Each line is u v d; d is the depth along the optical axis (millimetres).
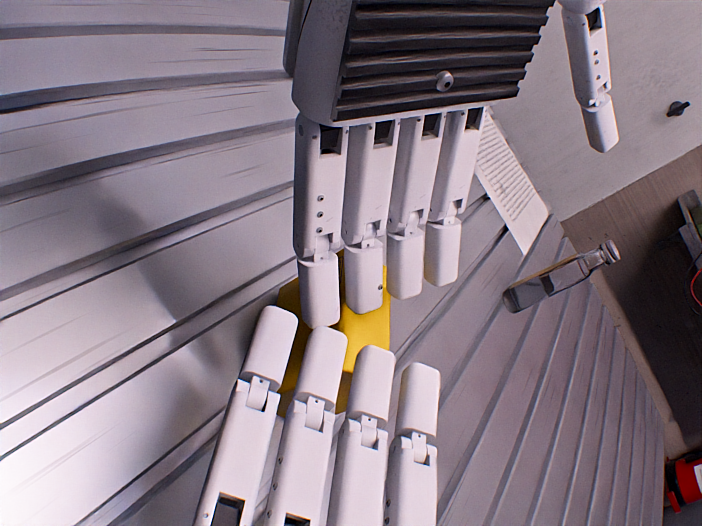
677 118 885
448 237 226
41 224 206
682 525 1415
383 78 149
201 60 337
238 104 346
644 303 1425
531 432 447
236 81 377
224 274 273
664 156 916
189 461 213
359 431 178
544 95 988
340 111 148
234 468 147
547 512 408
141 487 201
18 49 230
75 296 205
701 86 847
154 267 242
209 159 303
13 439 171
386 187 193
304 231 187
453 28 148
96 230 227
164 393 217
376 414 184
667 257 1360
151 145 273
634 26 872
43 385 179
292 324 192
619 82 916
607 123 238
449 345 408
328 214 186
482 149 694
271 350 181
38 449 167
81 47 263
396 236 217
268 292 292
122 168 267
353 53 136
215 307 275
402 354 379
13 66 224
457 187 214
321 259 200
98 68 266
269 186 333
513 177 746
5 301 192
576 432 523
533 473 419
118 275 226
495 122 813
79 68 256
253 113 354
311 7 138
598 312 786
